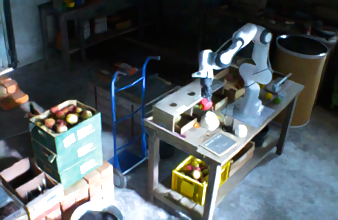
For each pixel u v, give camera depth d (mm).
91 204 2735
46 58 5463
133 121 3861
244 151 3617
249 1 4799
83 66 5342
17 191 2463
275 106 3133
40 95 4627
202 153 2570
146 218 3086
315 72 3961
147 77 4196
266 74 2759
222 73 3478
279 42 4096
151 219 3080
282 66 4034
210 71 2466
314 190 3440
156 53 5823
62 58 5535
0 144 2887
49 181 2604
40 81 4925
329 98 4935
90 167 2843
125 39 6237
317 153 3919
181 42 6240
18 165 2618
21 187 2480
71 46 5346
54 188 2516
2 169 2647
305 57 3841
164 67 5431
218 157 2542
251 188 3442
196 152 2598
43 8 5000
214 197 2754
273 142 3801
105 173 2920
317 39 4309
